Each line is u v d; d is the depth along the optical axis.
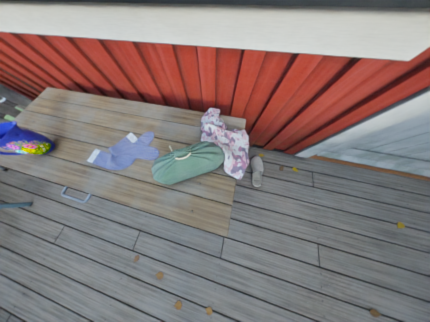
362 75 0.329
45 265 0.710
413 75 0.304
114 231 0.757
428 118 0.426
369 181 0.777
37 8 0.375
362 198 0.757
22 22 0.431
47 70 0.685
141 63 0.467
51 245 0.748
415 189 0.743
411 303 0.562
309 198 0.760
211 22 0.304
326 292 0.594
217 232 0.331
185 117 0.495
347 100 0.421
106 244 0.732
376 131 0.533
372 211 0.713
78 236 0.758
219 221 0.341
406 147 0.591
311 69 0.345
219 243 0.698
